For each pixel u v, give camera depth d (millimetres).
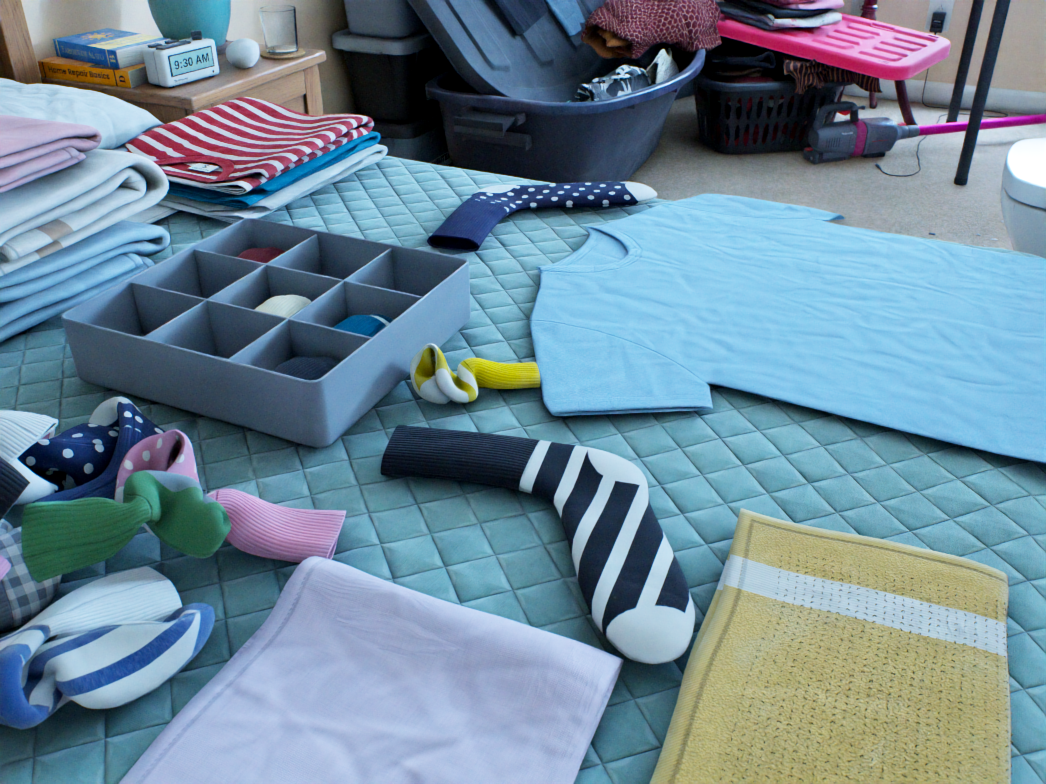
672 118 3873
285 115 1669
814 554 767
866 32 3436
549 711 636
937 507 851
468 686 661
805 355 1050
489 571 777
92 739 639
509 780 599
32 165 1098
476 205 1390
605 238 1335
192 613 674
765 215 1396
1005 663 676
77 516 671
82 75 1997
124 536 665
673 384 999
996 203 3057
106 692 632
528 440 888
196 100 1908
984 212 2993
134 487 690
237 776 602
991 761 606
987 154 3469
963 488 869
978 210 3007
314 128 1592
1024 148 2096
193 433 948
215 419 969
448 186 1544
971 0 3812
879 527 830
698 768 599
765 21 3348
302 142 1495
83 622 677
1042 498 859
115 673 639
